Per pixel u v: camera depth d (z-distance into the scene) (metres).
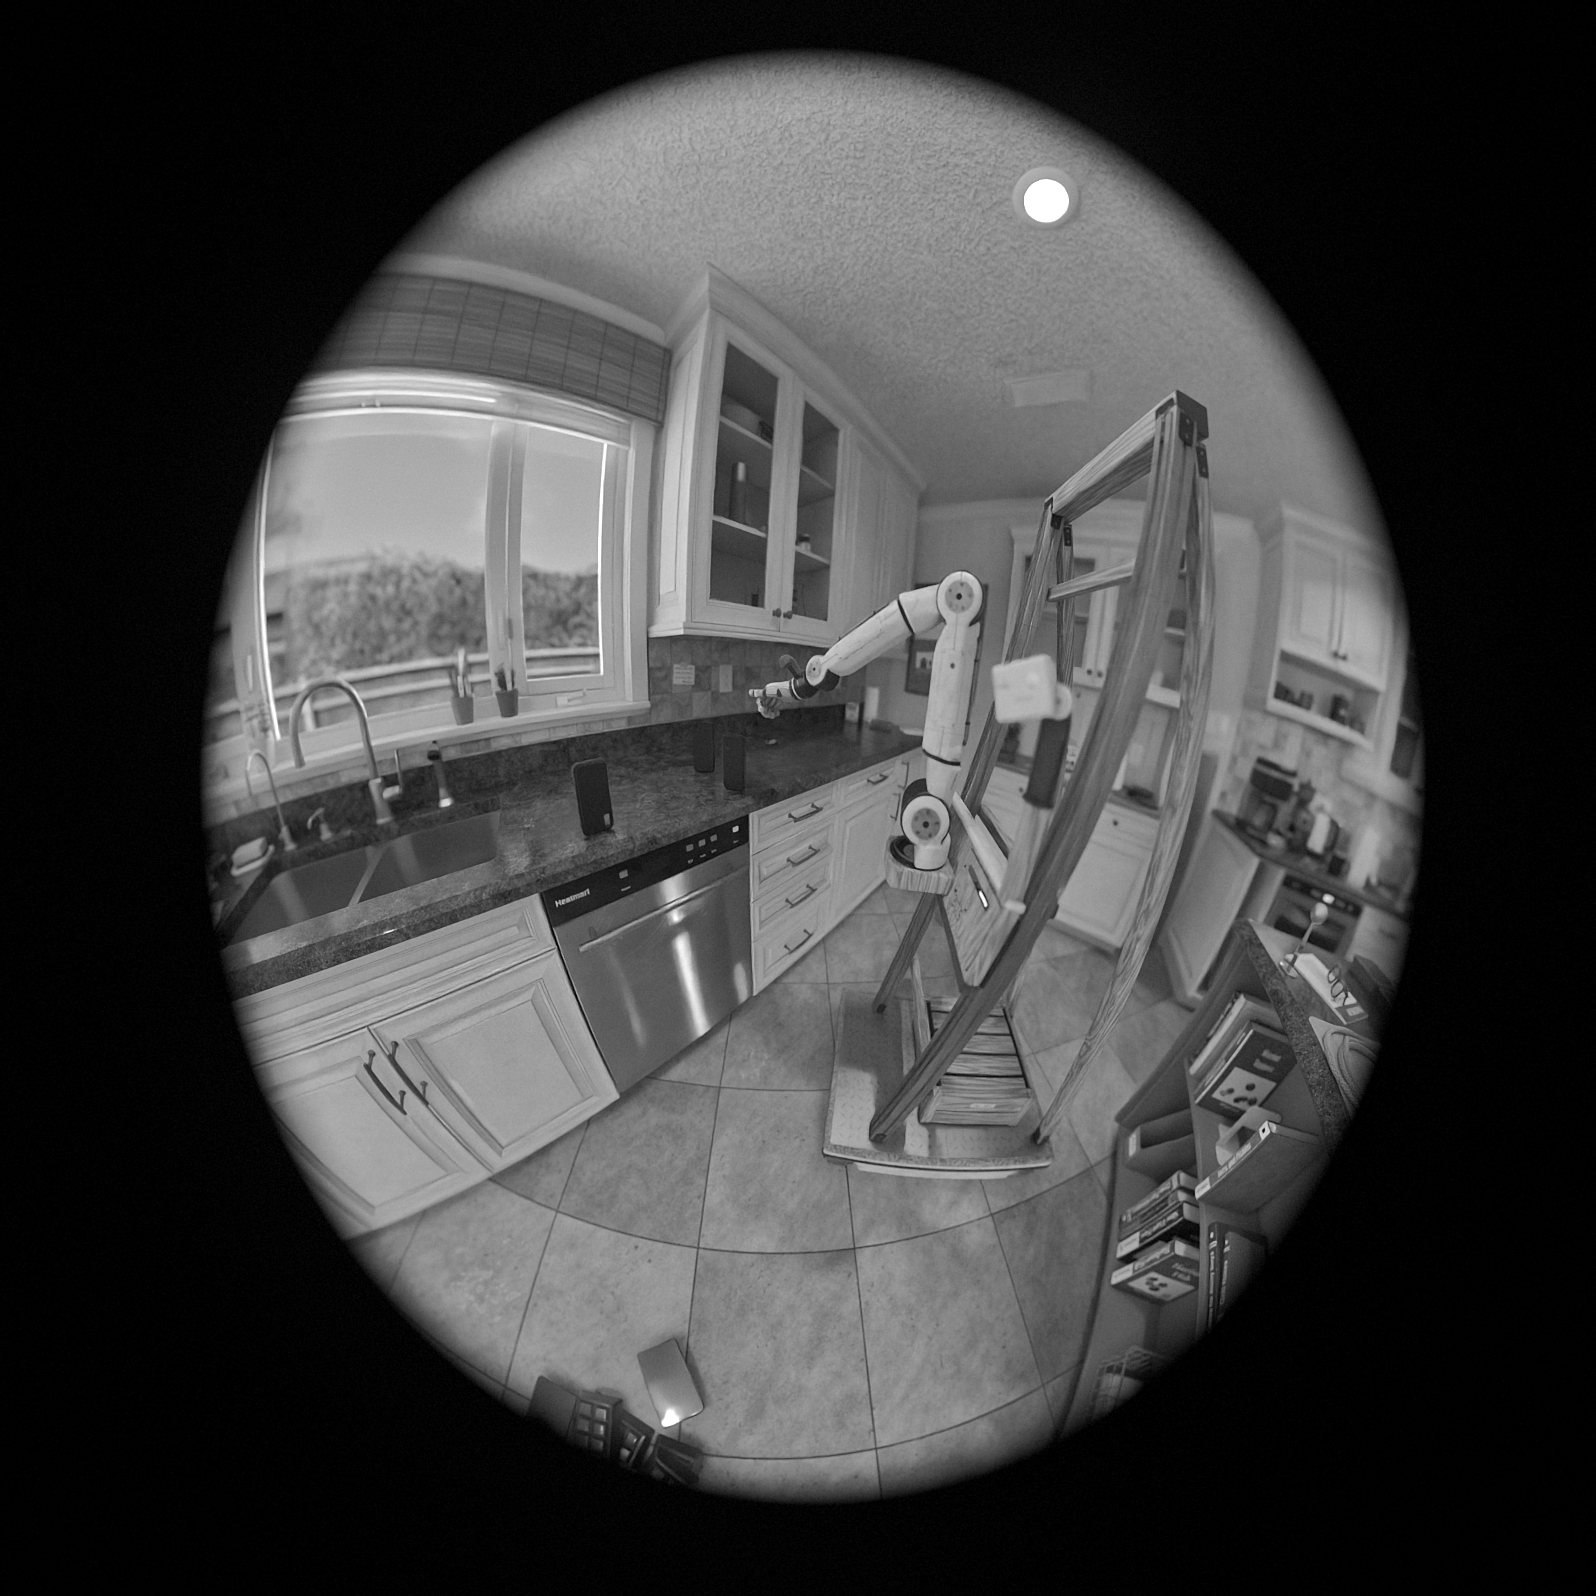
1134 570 0.325
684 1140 0.779
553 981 0.593
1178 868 1.362
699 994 0.977
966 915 0.578
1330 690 0.599
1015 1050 0.816
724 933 1.011
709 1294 0.430
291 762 0.302
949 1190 0.679
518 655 0.867
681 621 0.965
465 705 0.708
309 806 0.352
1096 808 0.390
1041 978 1.417
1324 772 0.675
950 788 0.674
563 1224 0.468
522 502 0.738
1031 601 0.678
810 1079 1.021
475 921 0.447
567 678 1.019
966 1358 0.282
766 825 1.058
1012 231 0.336
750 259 0.536
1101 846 1.470
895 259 0.513
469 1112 0.425
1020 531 1.584
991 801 1.902
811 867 1.323
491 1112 0.465
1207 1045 0.451
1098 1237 0.438
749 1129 0.845
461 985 0.424
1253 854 0.798
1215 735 1.191
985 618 2.100
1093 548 1.338
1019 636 0.707
